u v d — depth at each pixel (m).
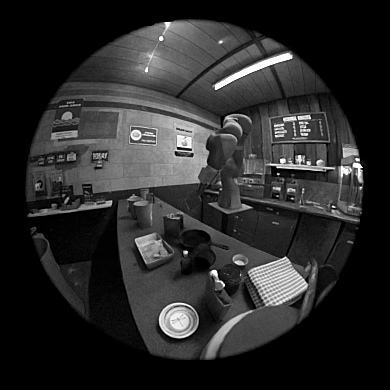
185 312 0.173
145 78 1.012
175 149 1.781
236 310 0.171
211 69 0.928
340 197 0.713
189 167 2.016
